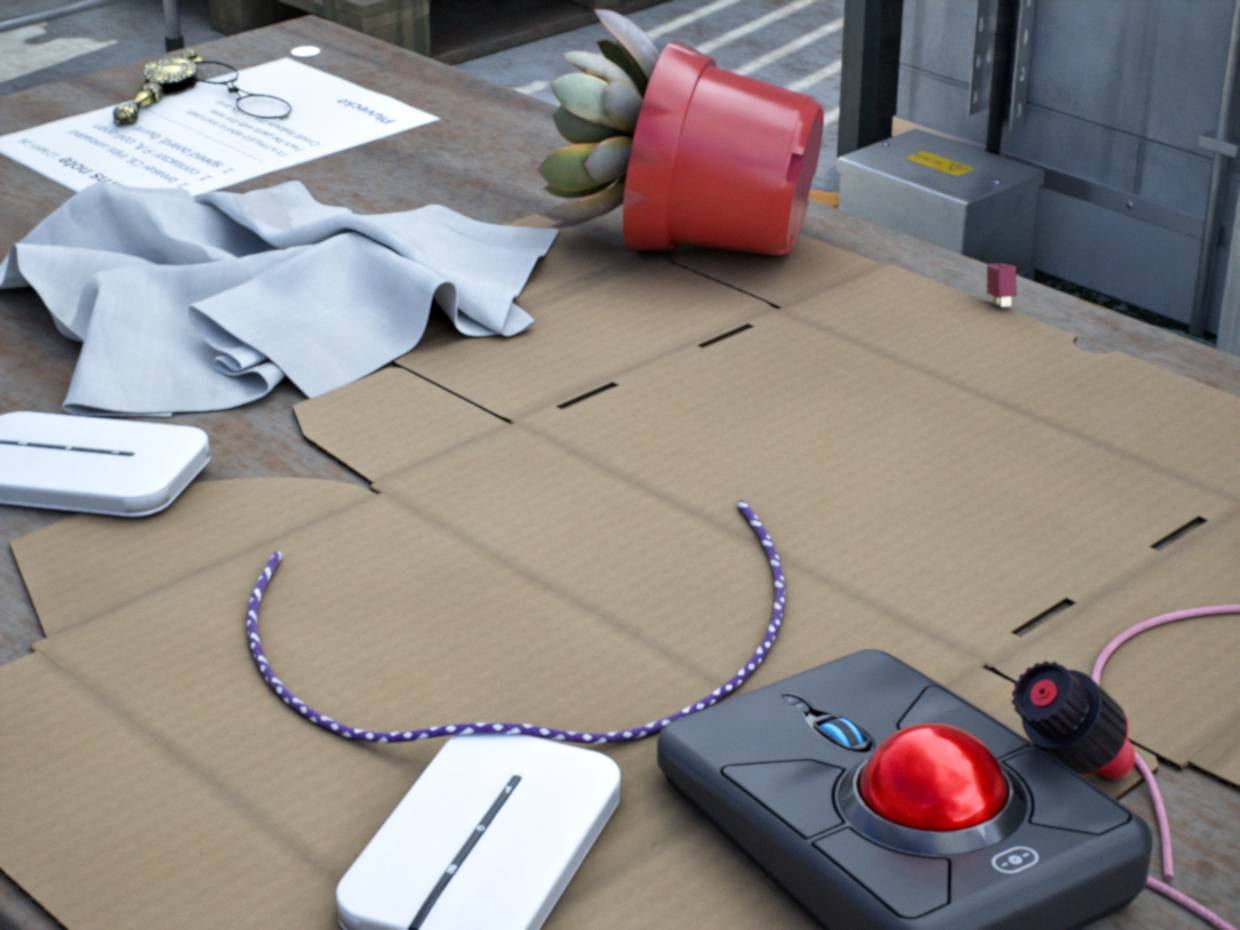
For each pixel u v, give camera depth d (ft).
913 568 2.752
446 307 3.329
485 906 2.137
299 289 3.354
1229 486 2.932
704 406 3.131
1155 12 9.085
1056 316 3.414
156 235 3.497
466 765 2.334
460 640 2.612
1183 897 2.210
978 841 2.137
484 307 3.323
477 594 2.700
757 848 2.215
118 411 3.131
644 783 2.371
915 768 2.153
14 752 2.420
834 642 2.608
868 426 3.079
